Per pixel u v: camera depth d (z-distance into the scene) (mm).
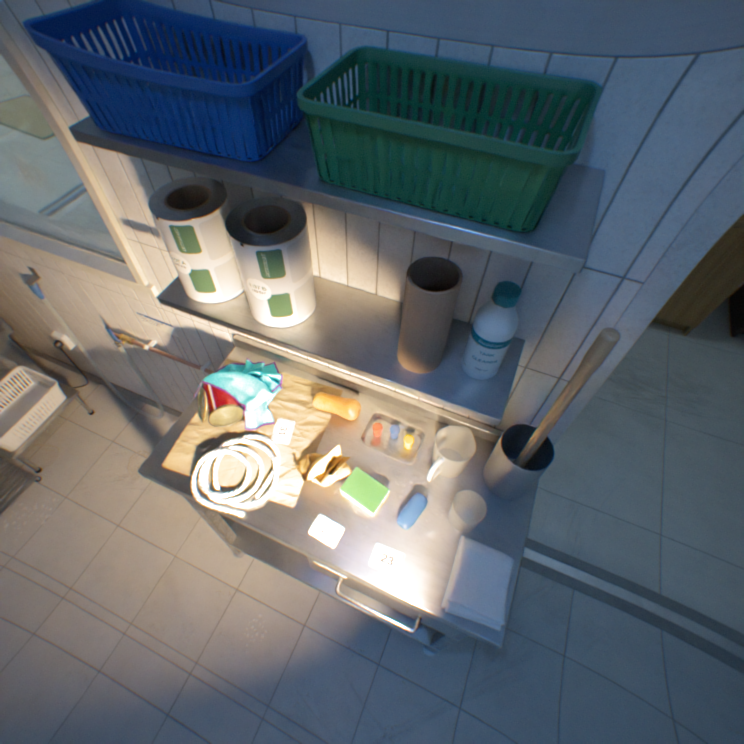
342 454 1117
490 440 1131
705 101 498
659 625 1647
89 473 2010
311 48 616
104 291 1473
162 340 1578
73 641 1630
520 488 986
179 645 1614
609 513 1886
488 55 537
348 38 587
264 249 722
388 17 551
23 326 2134
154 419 2174
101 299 1530
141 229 1116
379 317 894
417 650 1600
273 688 1537
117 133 643
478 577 929
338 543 991
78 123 659
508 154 426
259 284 787
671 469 2001
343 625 1649
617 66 500
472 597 906
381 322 886
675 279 643
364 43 583
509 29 511
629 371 2325
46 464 2038
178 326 1440
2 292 1892
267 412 1168
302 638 1625
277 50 619
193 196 838
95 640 1628
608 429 2124
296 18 596
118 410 2206
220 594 1713
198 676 1559
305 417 1181
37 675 1584
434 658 1585
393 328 876
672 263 628
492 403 770
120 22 664
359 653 1596
